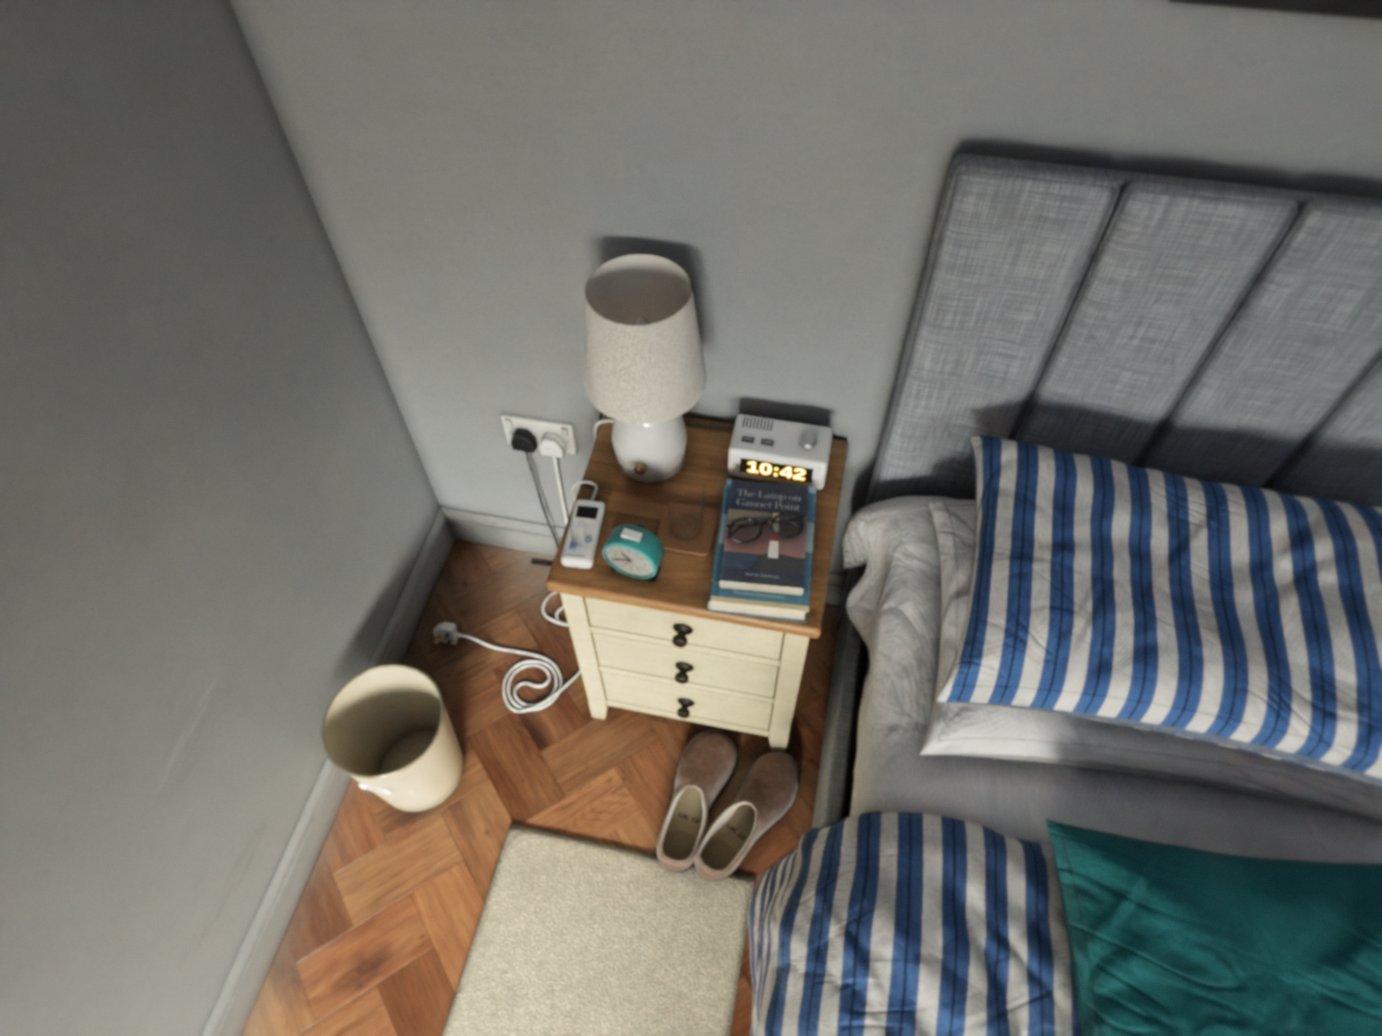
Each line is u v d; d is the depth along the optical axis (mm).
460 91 1210
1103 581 1128
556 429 1758
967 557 1311
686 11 1063
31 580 1016
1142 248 1107
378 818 1807
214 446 1286
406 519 1940
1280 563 1146
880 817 1164
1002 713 1166
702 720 1816
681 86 1140
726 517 1468
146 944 1319
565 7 1088
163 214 1120
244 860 1538
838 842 1168
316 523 1587
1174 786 1217
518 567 2144
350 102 1260
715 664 1592
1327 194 1059
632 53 1118
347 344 1591
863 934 1050
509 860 1752
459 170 1316
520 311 1527
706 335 1484
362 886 1733
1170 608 1109
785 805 1771
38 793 1076
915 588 1394
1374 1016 889
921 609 1373
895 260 1288
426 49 1171
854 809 1379
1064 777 1225
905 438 1477
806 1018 1041
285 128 1319
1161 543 1169
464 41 1151
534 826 1795
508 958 1653
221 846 1464
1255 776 1139
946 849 1109
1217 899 961
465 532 2155
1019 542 1173
